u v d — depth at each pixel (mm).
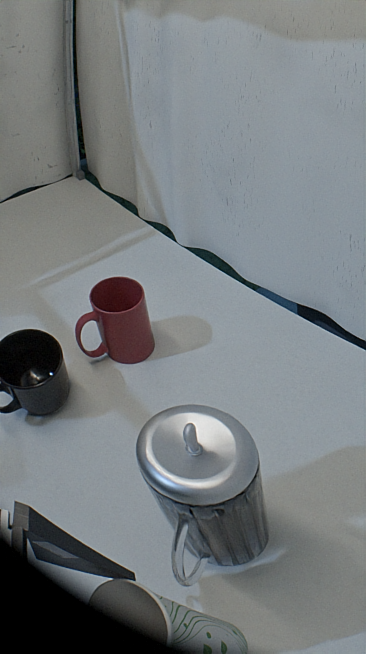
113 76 892
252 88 673
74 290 672
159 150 855
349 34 565
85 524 313
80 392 489
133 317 545
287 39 634
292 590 307
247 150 710
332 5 572
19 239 756
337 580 326
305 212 687
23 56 842
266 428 514
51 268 707
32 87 881
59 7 882
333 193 649
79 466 384
